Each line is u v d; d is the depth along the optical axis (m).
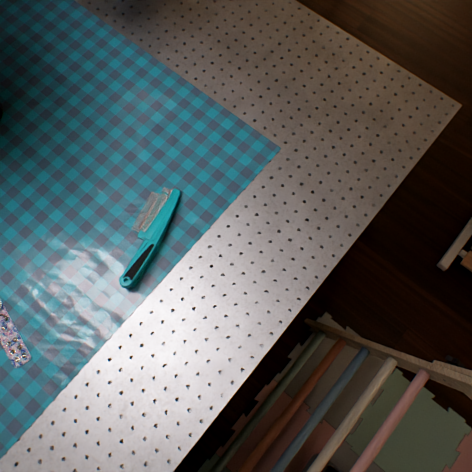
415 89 0.937
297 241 0.832
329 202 0.857
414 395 1.136
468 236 1.732
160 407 0.742
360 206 0.855
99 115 0.915
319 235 0.836
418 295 1.704
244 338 0.777
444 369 1.091
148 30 0.983
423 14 2.123
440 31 2.092
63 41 0.972
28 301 0.796
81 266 0.816
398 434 1.544
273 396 1.510
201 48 0.968
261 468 1.510
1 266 0.816
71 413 0.739
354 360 1.357
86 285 0.805
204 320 0.787
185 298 0.799
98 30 0.982
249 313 0.791
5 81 0.940
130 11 0.999
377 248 1.762
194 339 0.777
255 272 0.814
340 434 1.198
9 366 0.761
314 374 1.438
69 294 0.800
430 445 1.533
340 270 1.734
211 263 0.819
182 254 0.823
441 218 1.802
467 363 1.627
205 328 0.783
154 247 0.796
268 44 0.972
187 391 0.750
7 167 0.878
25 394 0.747
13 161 0.882
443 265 1.696
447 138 1.915
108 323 0.784
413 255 1.753
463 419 1.559
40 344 0.773
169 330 0.781
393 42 2.072
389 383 1.595
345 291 1.709
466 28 2.098
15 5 1.003
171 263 0.818
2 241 0.830
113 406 0.743
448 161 1.881
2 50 0.964
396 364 1.260
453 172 1.866
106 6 1.003
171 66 0.953
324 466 1.180
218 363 0.764
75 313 0.789
